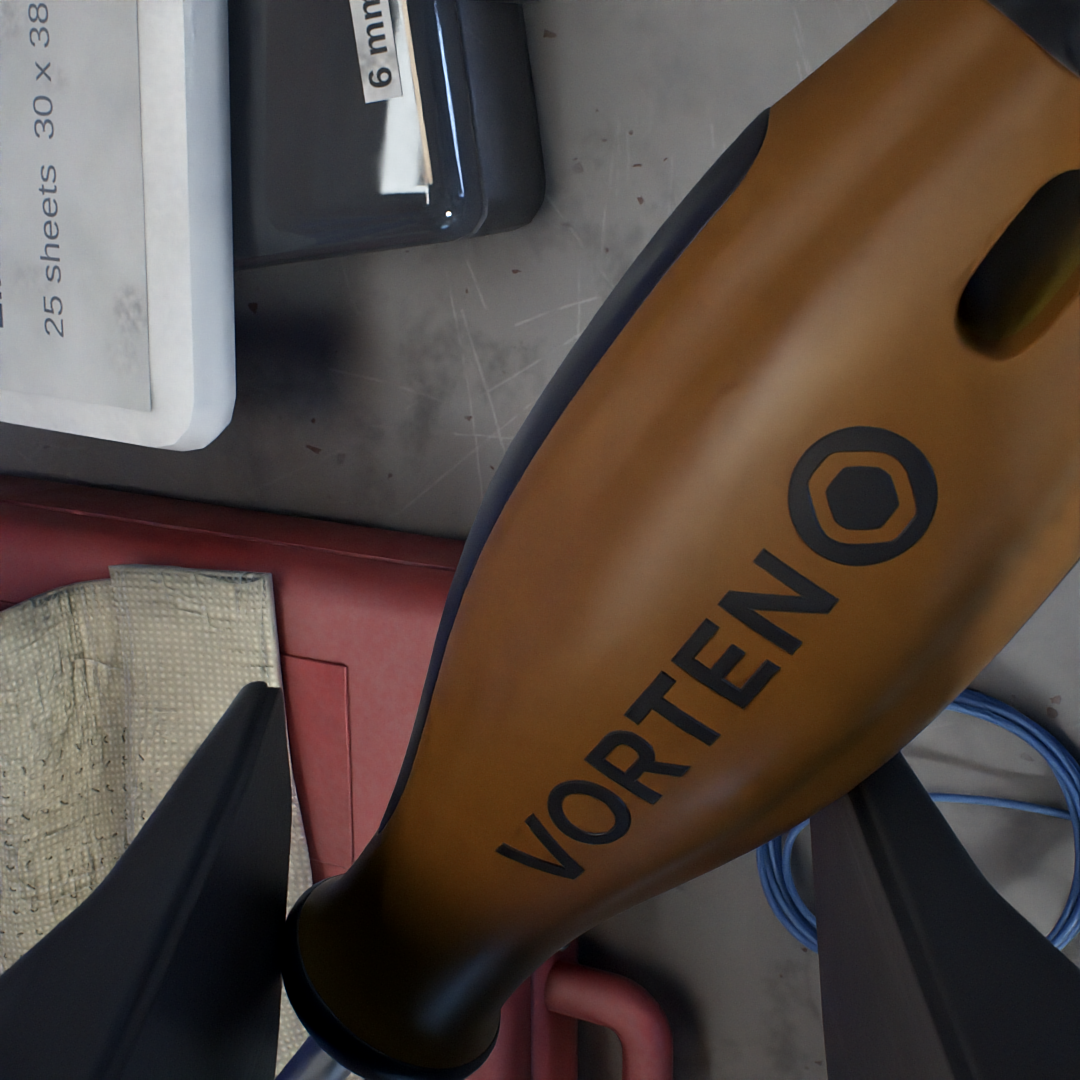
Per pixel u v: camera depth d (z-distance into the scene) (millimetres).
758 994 496
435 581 457
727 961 498
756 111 435
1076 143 89
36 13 432
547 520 106
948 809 455
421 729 121
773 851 466
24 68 438
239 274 523
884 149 94
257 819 125
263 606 463
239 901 120
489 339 487
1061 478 97
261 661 467
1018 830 447
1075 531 101
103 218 437
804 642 100
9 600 518
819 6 421
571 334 474
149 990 101
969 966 100
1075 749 434
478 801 115
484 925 121
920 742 454
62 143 438
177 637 473
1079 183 102
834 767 109
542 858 115
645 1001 487
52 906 515
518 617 109
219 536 501
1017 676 437
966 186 91
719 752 105
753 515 97
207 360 445
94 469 570
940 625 100
